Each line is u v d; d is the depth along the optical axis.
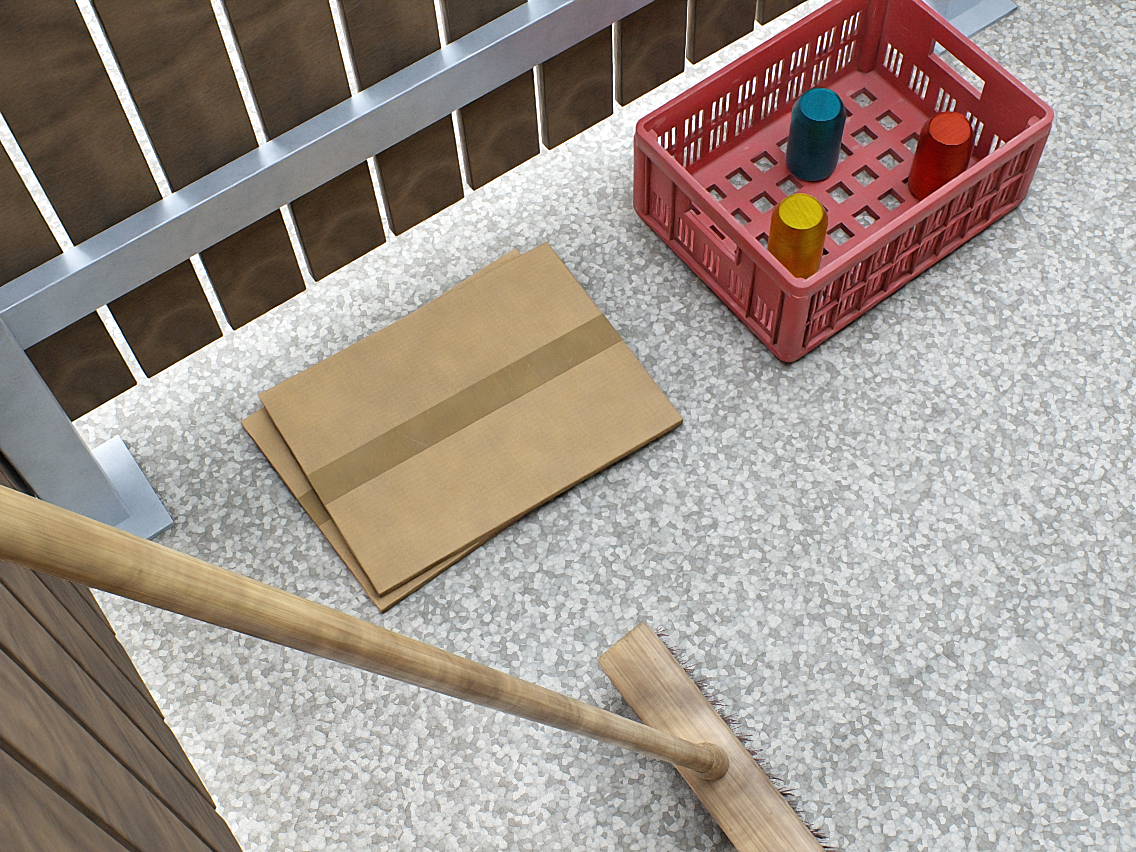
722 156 1.923
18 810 0.592
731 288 1.826
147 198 1.511
